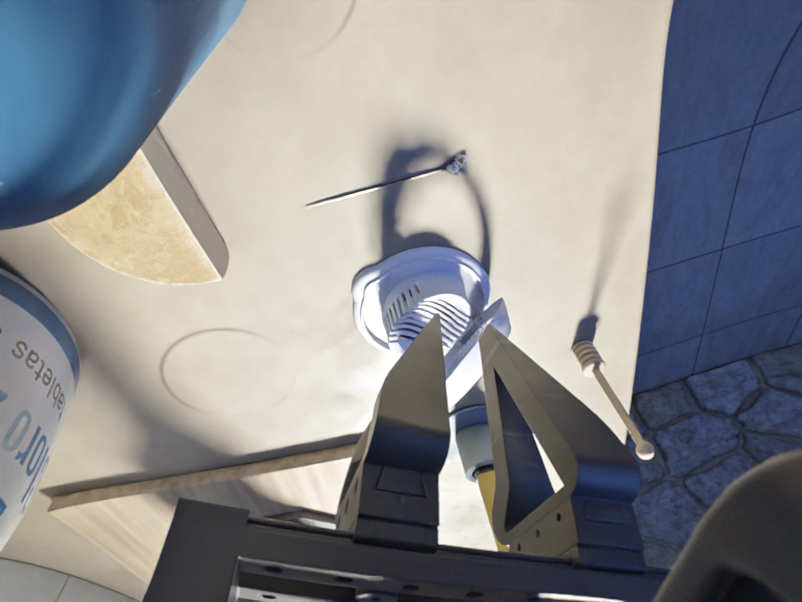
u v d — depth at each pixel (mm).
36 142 62
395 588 102
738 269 1678
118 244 247
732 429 1828
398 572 98
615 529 116
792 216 1551
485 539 639
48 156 64
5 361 248
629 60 254
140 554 499
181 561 89
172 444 407
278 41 224
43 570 505
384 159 271
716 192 1437
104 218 236
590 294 367
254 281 311
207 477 431
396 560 100
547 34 240
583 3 232
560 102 265
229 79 231
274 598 115
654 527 1664
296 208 282
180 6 87
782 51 1188
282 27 220
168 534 91
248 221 283
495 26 234
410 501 108
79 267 284
